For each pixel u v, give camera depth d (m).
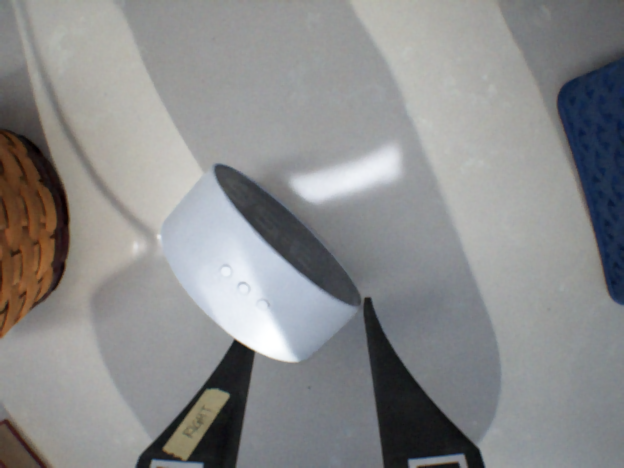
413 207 0.243
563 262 0.245
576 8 0.216
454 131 0.234
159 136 0.241
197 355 0.266
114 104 0.238
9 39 0.232
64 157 0.246
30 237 0.201
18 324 0.270
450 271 0.249
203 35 0.229
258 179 0.244
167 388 0.272
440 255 0.248
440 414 0.111
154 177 0.246
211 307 0.138
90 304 0.263
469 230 0.244
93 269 0.259
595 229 0.238
